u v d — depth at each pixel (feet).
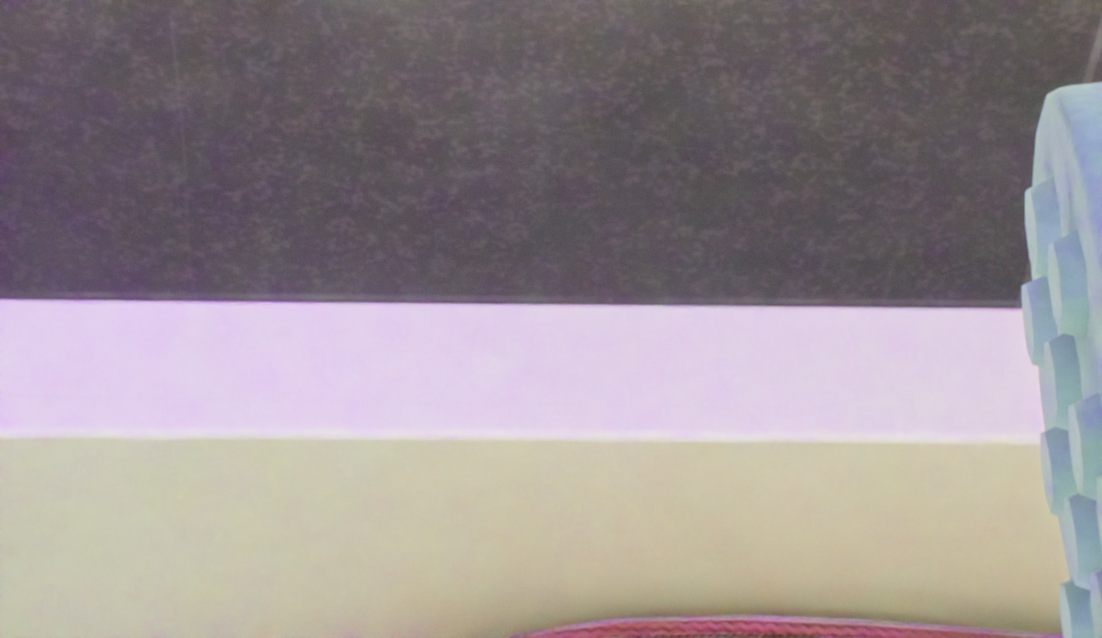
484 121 1.850
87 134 1.855
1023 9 1.770
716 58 1.802
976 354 1.305
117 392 1.271
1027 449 1.281
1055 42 1.796
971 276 2.004
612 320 1.309
